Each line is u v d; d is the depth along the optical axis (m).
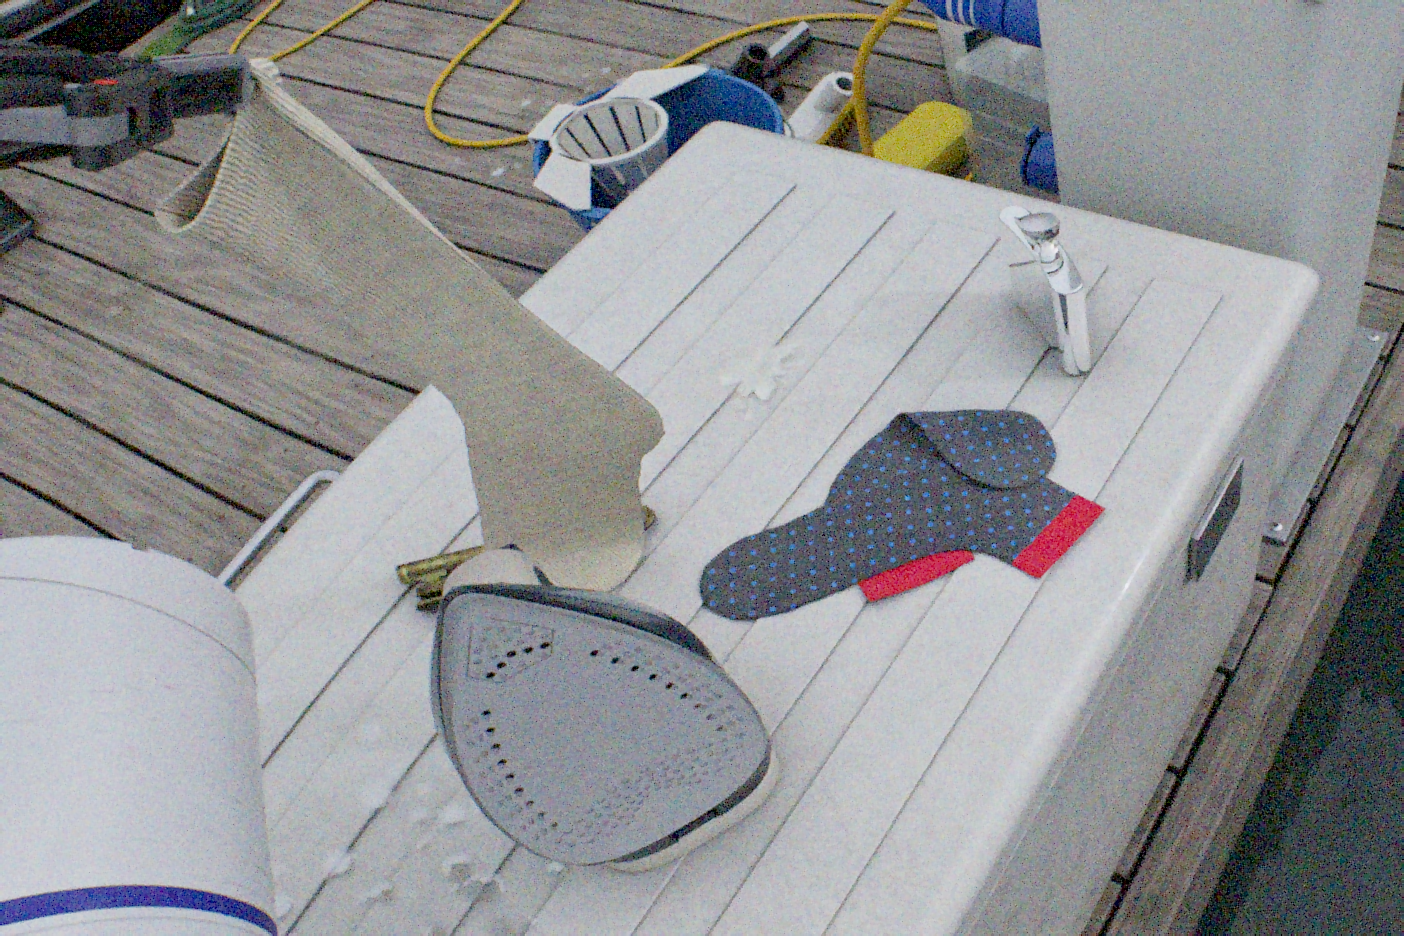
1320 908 1.564
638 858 0.632
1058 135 1.038
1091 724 0.772
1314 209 1.028
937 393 0.846
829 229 0.954
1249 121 0.939
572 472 0.670
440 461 0.830
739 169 1.007
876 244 0.946
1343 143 1.036
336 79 2.054
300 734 0.703
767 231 0.959
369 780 0.681
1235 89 0.919
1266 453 1.015
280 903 0.631
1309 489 1.429
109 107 0.322
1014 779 0.678
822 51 2.023
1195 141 0.977
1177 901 1.157
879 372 0.860
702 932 0.628
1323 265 1.158
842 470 0.809
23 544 0.450
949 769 0.681
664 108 1.621
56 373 1.649
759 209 0.971
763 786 0.661
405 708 0.710
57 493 1.508
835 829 0.659
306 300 1.711
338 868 0.649
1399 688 1.750
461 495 0.807
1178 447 0.813
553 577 0.759
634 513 0.733
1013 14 1.013
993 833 0.662
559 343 0.563
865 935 0.626
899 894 0.639
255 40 2.166
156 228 1.839
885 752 0.685
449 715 0.487
